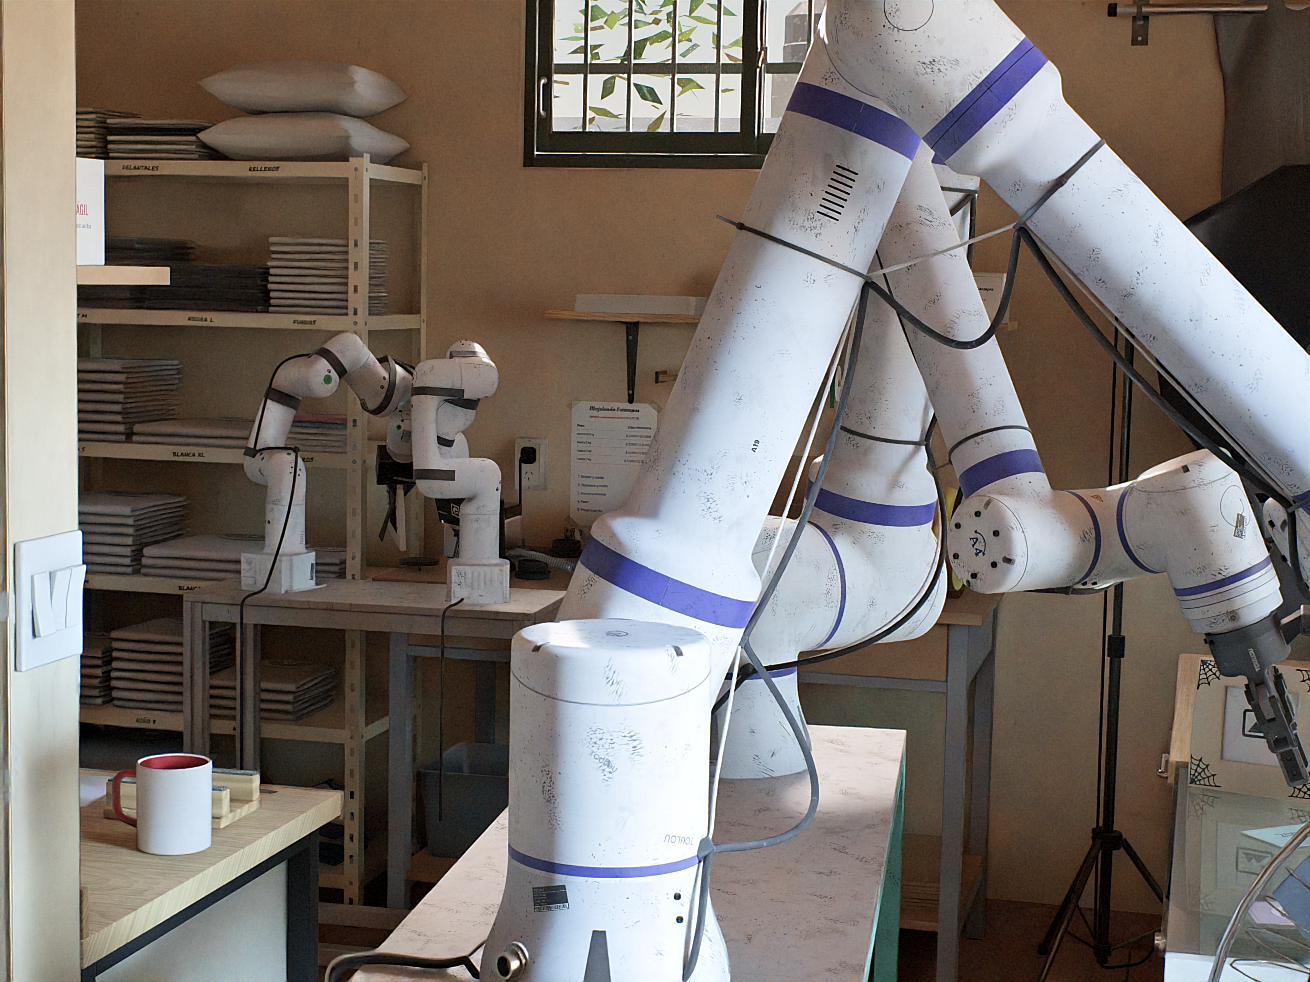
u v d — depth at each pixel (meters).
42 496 1.929
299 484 4.366
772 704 2.451
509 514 5.164
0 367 1.862
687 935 1.647
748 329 1.788
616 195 5.022
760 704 2.443
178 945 2.344
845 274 1.794
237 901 2.484
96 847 2.363
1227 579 2.118
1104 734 4.854
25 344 1.889
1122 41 4.701
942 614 4.265
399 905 4.655
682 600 1.792
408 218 5.157
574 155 5.082
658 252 5.009
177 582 4.940
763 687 2.444
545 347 5.101
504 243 5.102
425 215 5.111
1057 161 1.641
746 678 2.425
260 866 2.468
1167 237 1.650
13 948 1.917
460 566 4.238
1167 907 4.497
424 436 4.221
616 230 5.030
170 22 5.265
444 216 5.134
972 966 4.726
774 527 2.436
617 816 1.616
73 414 1.975
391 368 4.500
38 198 1.898
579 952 1.619
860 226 1.786
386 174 4.866
